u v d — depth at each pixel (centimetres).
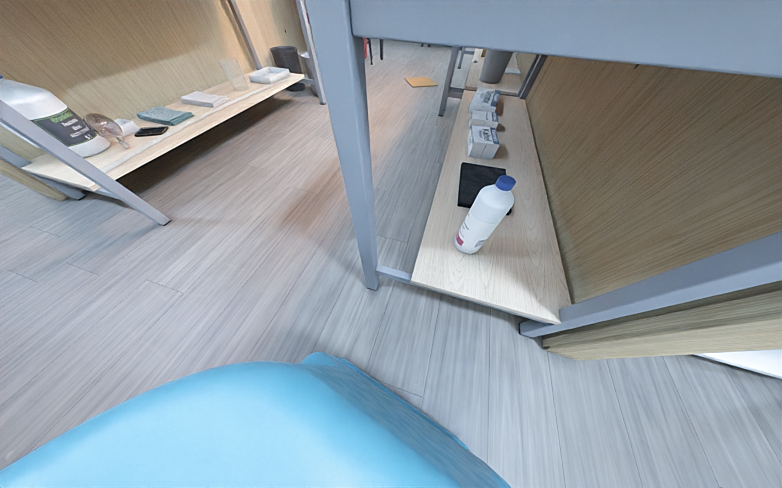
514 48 15.3
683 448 49.3
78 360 57.0
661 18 12.5
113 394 52.7
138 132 95.7
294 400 12.9
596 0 12.6
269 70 154.0
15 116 51.2
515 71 173.4
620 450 48.9
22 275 71.7
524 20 14.1
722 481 46.2
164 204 94.2
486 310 68.3
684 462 47.9
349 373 31.7
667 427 51.6
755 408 54.4
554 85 105.7
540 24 14.0
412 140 135.5
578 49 14.4
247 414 11.6
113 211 90.8
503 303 51.4
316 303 68.3
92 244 80.1
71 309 65.2
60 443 9.3
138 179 104.4
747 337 29.1
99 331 61.5
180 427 10.4
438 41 16.2
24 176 83.7
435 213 69.9
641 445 49.5
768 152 29.3
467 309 68.4
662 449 49.1
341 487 10.2
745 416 53.3
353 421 13.2
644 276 40.5
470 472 18.7
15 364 56.1
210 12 126.4
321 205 96.4
